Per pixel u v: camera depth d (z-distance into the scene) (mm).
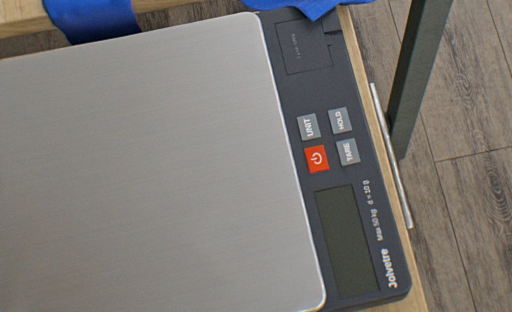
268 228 937
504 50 2046
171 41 1018
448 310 1827
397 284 927
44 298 910
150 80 1000
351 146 982
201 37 1020
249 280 916
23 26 1096
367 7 2087
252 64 1007
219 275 918
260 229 936
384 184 968
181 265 922
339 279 929
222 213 943
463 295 1838
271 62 1021
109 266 922
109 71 1004
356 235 947
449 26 2069
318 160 976
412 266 969
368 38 2057
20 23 1089
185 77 1001
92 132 977
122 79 1000
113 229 936
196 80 1000
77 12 1085
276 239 932
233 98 992
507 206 1908
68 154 967
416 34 1418
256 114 985
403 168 1940
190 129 978
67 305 907
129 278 917
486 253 1871
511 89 2010
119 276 918
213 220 940
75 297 910
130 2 1094
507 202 1912
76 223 939
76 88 996
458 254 1870
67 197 949
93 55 1011
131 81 999
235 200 948
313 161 975
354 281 928
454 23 2072
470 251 1872
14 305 907
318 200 961
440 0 1331
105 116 984
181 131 977
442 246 1876
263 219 940
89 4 1085
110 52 1013
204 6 2088
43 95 993
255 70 1004
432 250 1873
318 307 907
